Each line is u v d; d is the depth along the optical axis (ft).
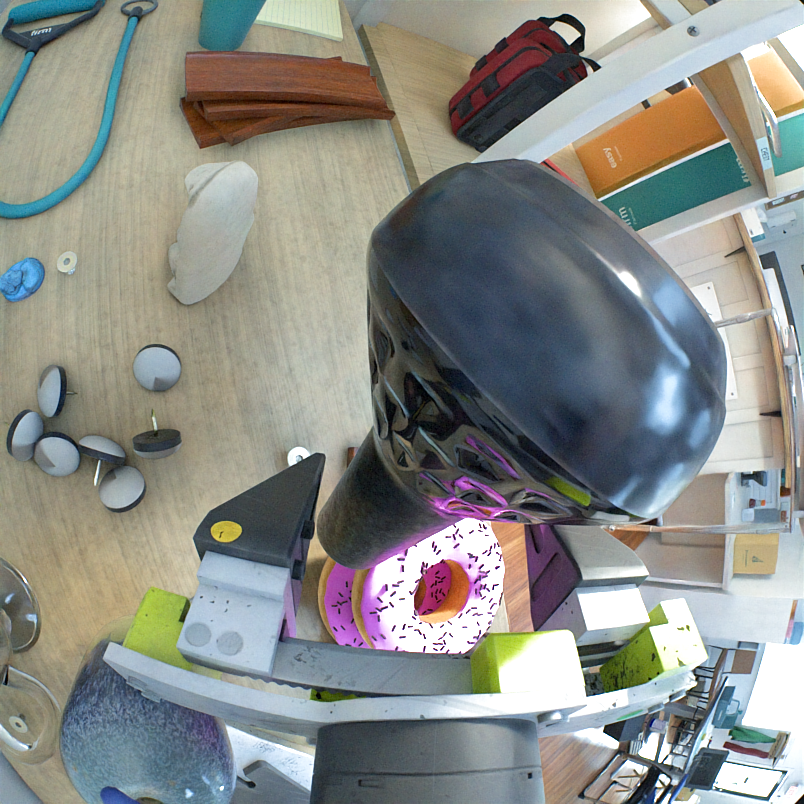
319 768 0.182
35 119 0.538
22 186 0.544
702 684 8.992
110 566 0.611
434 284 0.202
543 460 0.189
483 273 0.187
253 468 0.813
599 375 0.170
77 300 0.638
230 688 0.212
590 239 0.175
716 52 0.397
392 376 0.257
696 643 0.240
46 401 0.531
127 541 0.642
